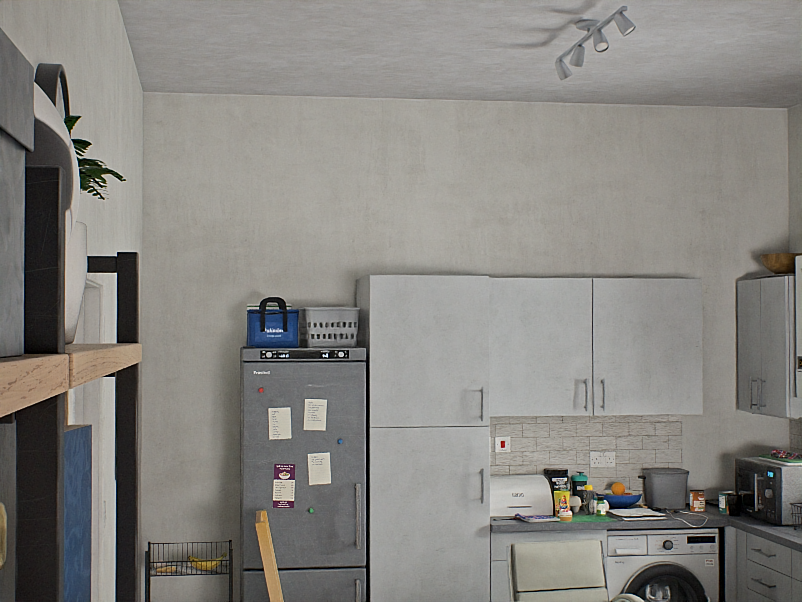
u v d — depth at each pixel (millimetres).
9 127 600
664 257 7114
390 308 6292
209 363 6730
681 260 7128
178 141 6740
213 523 6709
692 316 6780
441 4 4943
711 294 7148
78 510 1449
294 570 6151
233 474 6732
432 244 6923
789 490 6207
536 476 6775
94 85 3925
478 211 6966
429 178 6931
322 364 6195
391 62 6000
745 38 5525
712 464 7120
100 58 4136
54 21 2919
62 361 711
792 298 6524
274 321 6315
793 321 6521
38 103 914
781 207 7224
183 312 6718
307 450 6172
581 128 7065
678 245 7128
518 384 6631
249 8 4998
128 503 1526
